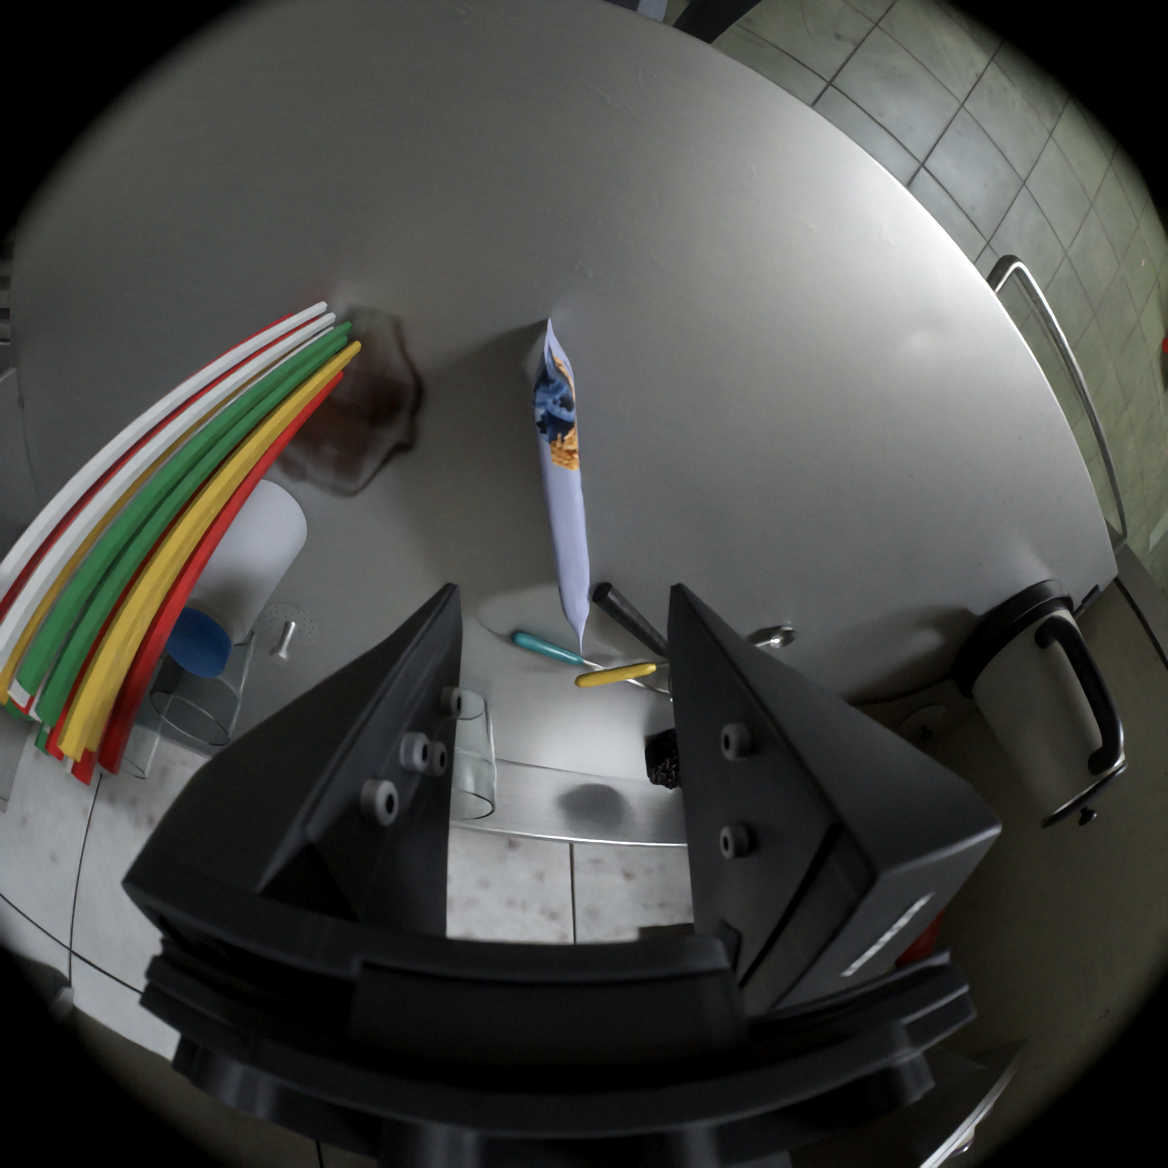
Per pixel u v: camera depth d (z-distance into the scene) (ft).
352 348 0.583
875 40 1.067
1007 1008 0.885
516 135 0.410
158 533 0.263
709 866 0.245
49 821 0.566
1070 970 0.708
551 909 1.330
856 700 1.470
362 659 0.227
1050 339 2.731
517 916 1.268
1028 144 1.248
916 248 0.498
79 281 0.329
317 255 0.492
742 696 0.214
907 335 0.617
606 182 0.472
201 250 0.418
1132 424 3.157
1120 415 3.130
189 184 0.319
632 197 0.489
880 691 1.447
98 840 0.676
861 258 0.530
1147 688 0.940
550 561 0.957
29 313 0.291
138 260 0.374
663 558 0.967
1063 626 0.872
